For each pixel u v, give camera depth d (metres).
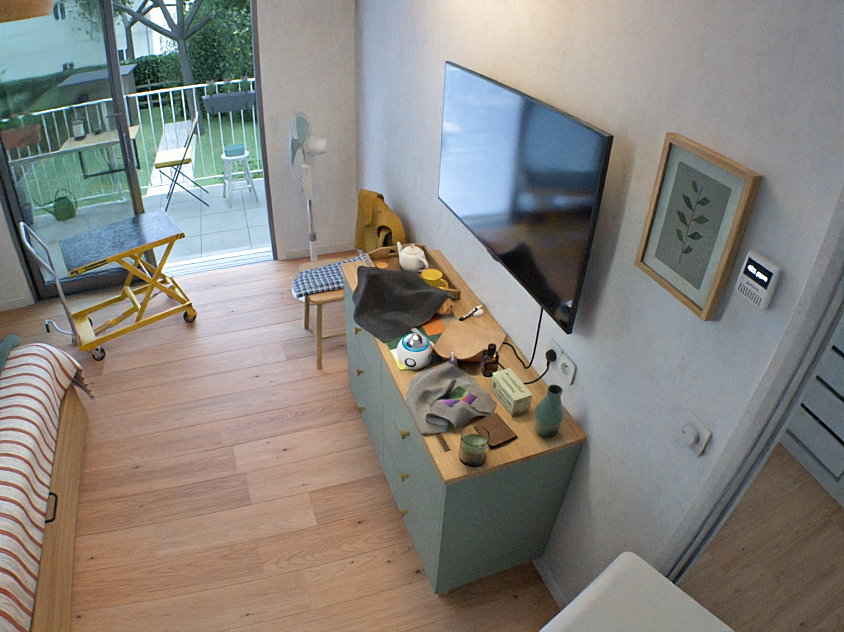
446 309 2.005
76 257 2.668
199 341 3.129
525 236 1.583
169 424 2.564
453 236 2.306
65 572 1.719
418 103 2.412
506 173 1.619
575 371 1.582
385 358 1.830
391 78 2.711
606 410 1.467
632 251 1.257
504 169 1.626
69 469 2.077
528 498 1.663
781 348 0.876
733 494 1.093
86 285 3.485
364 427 2.649
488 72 1.748
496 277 1.986
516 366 1.825
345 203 3.912
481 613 1.873
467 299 2.151
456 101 1.854
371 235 2.963
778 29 0.751
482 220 1.838
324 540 2.107
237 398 2.757
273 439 2.544
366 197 2.911
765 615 1.797
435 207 2.446
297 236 3.913
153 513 2.121
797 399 0.910
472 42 1.808
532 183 1.490
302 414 2.696
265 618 1.795
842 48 0.653
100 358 2.913
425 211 2.580
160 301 3.454
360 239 3.058
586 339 1.508
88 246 2.775
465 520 1.596
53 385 2.097
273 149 3.487
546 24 1.383
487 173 1.738
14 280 3.195
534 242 1.541
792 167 0.801
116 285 3.587
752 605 1.842
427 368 1.754
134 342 3.079
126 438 2.456
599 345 1.453
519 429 1.586
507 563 1.901
